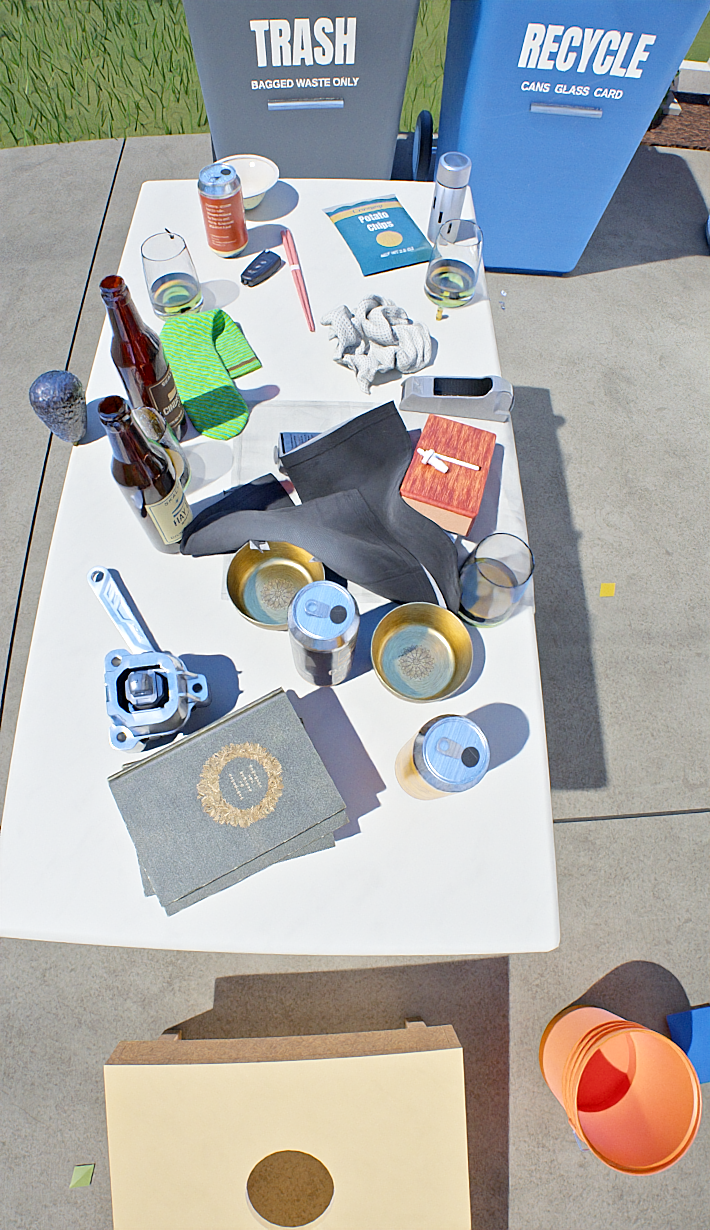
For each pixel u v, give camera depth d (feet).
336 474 2.263
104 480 2.358
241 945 1.780
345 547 2.084
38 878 1.831
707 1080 3.544
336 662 1.760
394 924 1.802
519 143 4.763
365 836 1.897
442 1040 2.969
